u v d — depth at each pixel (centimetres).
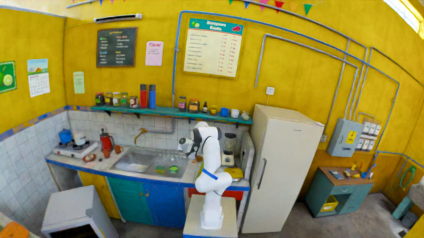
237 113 166.7
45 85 92.7
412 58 177.8
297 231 205.9
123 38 123.2
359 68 177.6
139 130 170.7
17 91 55.9
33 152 84.8
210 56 150.0
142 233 155.9
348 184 201.5
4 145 46.0
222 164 178.3
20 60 50.2
